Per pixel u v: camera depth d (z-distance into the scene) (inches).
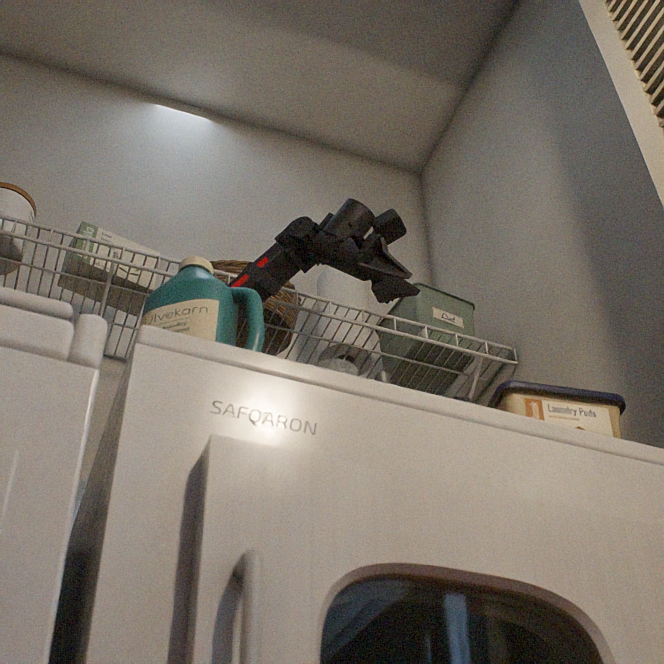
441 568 35.65
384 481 37.33
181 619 31.99
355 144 106.45
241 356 40.79
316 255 63.21
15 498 32.61
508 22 94.06
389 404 42.11
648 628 37.20
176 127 98.93
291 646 31.27
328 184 101.92
